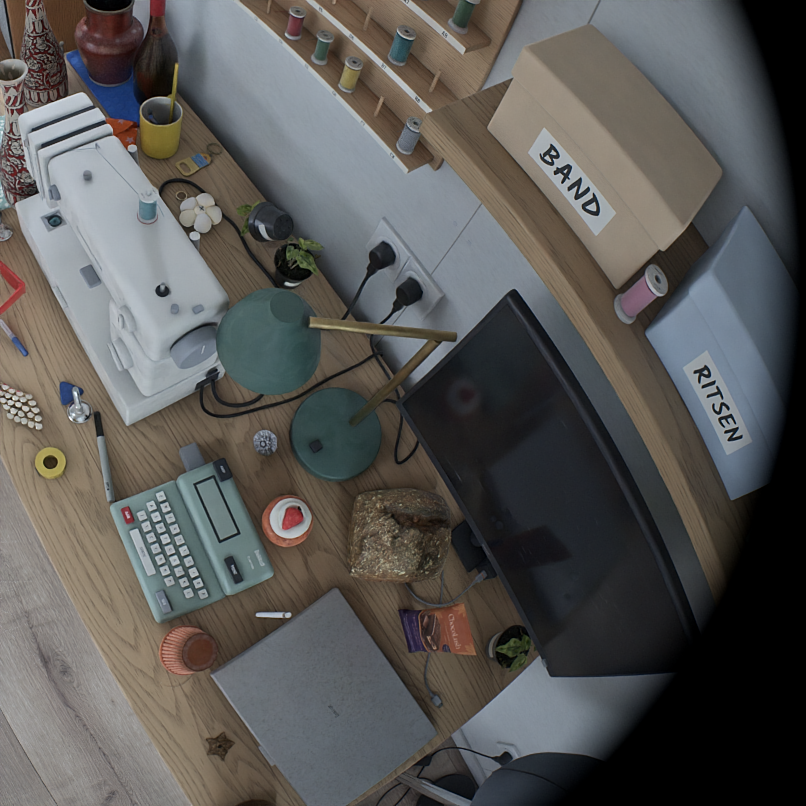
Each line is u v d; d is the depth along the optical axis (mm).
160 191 1140
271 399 943
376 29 684
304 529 778
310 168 1018
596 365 560
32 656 1377
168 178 1163
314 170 1009
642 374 311
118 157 820
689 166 294
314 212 1065
